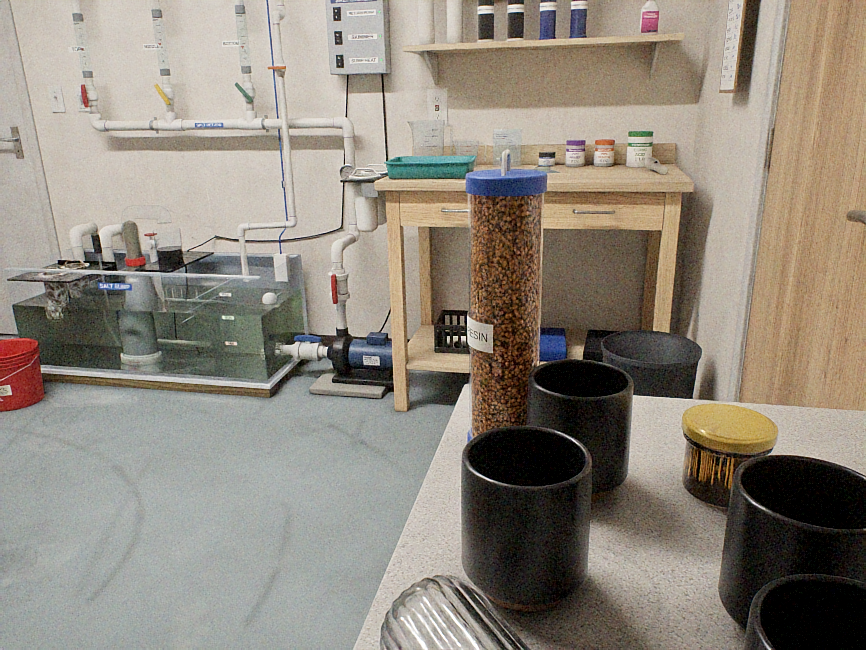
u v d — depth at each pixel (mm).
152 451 2462
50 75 3202
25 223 3486
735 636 411
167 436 2568
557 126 2786
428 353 2760
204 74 3040
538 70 2737
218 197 3209
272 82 2985
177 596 1743
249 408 2781
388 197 2458
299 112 3000
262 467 2336
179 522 2046
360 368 2918
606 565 474
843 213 1124
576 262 2940
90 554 1914
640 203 2277
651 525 516
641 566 472
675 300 2899
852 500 404
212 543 1945
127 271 3040
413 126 2911
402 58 2835
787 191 1437
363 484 2218
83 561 1886
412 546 499
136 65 3096
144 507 2126
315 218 3136
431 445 2451
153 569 1846
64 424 2687
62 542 1970
